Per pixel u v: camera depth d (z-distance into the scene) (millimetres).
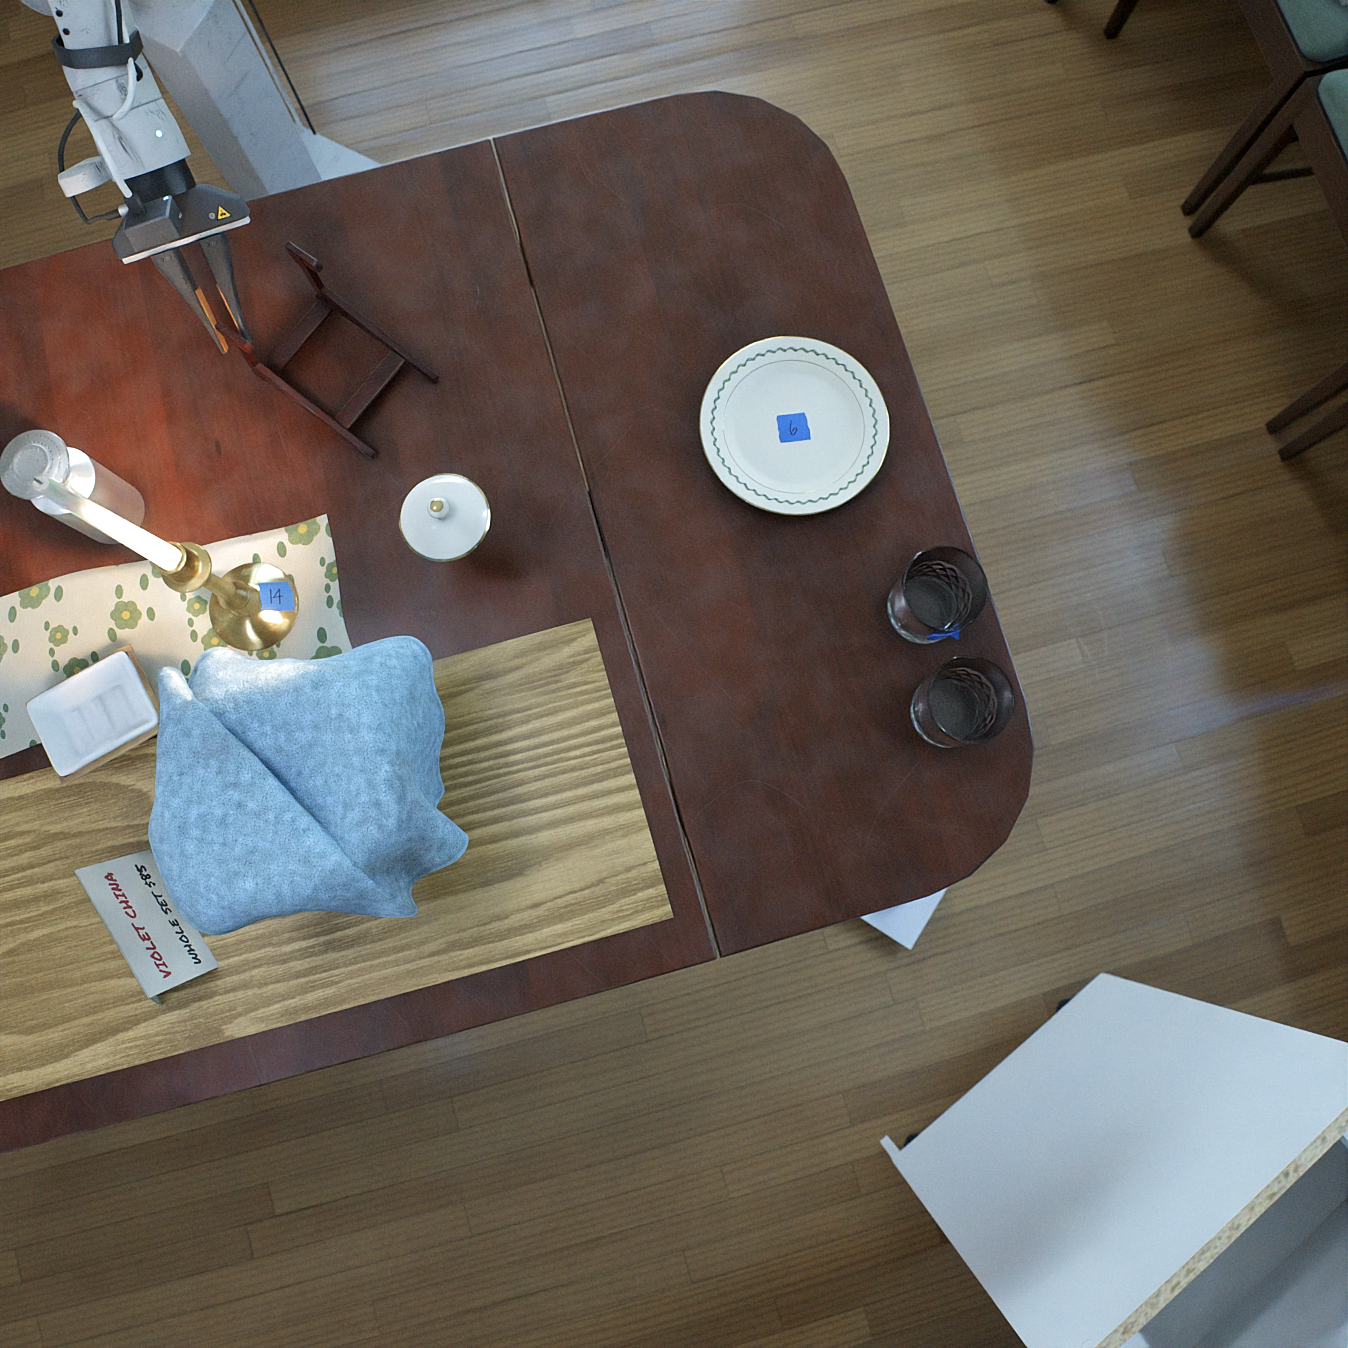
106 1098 1019
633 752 1085
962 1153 1481
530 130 1202
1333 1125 970
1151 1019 1424
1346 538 1925
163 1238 1692
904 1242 1711
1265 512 1931
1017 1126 1434
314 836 867
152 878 1039
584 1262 1698
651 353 1158
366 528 1120
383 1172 1717
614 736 1086
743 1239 1708
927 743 1091
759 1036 1764
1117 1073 1361
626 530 1124
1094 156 2049
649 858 1066
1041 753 1850
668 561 1119
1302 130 1647
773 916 1060
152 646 1094
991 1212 1280
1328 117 1596
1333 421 1777
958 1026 1770
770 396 1144
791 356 1145
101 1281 1678
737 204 1190
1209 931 1802
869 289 1175
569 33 2077
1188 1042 1298
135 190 937
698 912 1059
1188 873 1818
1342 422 1756
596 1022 1763
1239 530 1924
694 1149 1731
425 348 1155
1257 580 1909
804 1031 1766
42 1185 1702
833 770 1085
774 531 1126
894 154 2042
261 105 1477
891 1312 1692
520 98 2050
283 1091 1736
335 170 2005
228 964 1042
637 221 1184
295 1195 1708
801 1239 1710
